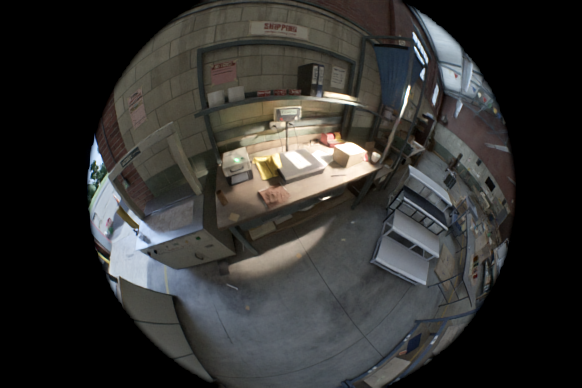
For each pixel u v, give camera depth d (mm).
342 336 594
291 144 1338
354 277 1111
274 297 938
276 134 1217
